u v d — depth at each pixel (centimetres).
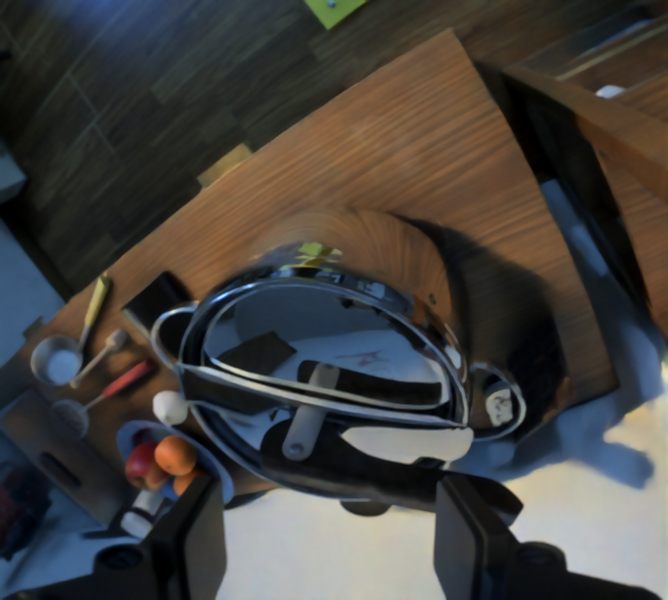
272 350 31.9
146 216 150.9
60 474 70.8
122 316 57.1
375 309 29.5
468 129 36.7
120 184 146.6
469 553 9.0
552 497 41.8
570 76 63.8
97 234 159.9
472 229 41.1
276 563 56.1
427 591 40.9
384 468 28.8
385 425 31.8
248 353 32.7
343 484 28.7
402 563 45.8
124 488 80.5
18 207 163.0
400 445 32.7
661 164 22.2
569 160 70.6
